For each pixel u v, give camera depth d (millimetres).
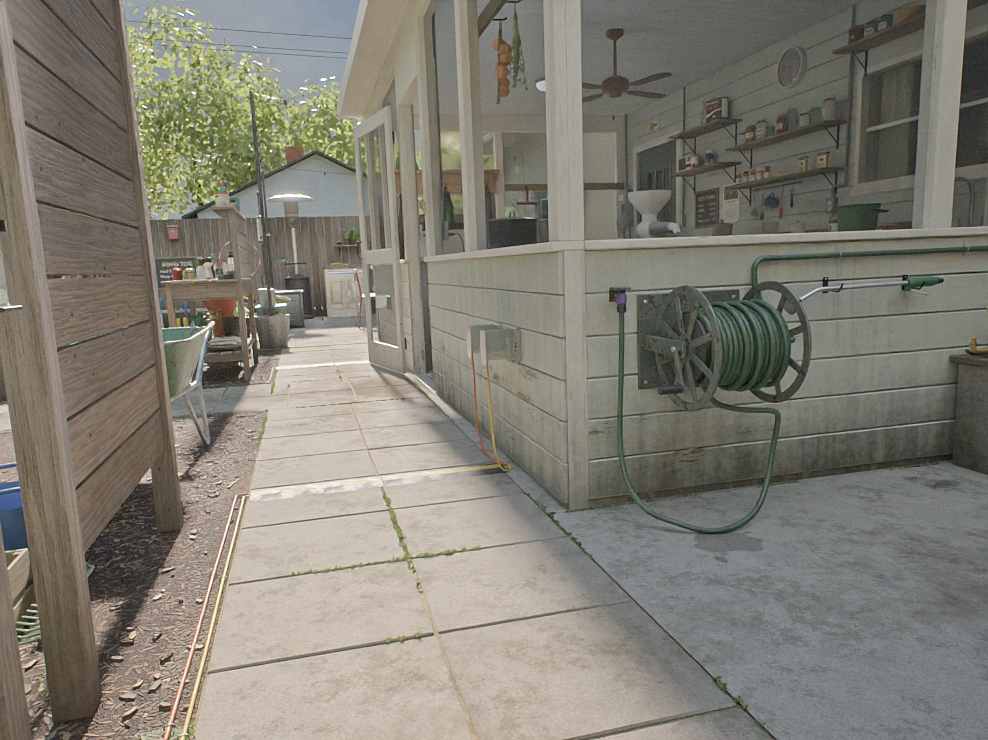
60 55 1576
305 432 3731
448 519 2364
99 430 1627
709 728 1276
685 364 2170
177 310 12125
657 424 2434
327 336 9128
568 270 2273
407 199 5382
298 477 2920
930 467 2729
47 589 1328
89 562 2137
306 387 5174
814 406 2590
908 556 1952
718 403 2316
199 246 12552
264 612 1772
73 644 1353
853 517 2248
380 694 1413
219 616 1773
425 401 4458
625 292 2339
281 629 1684
